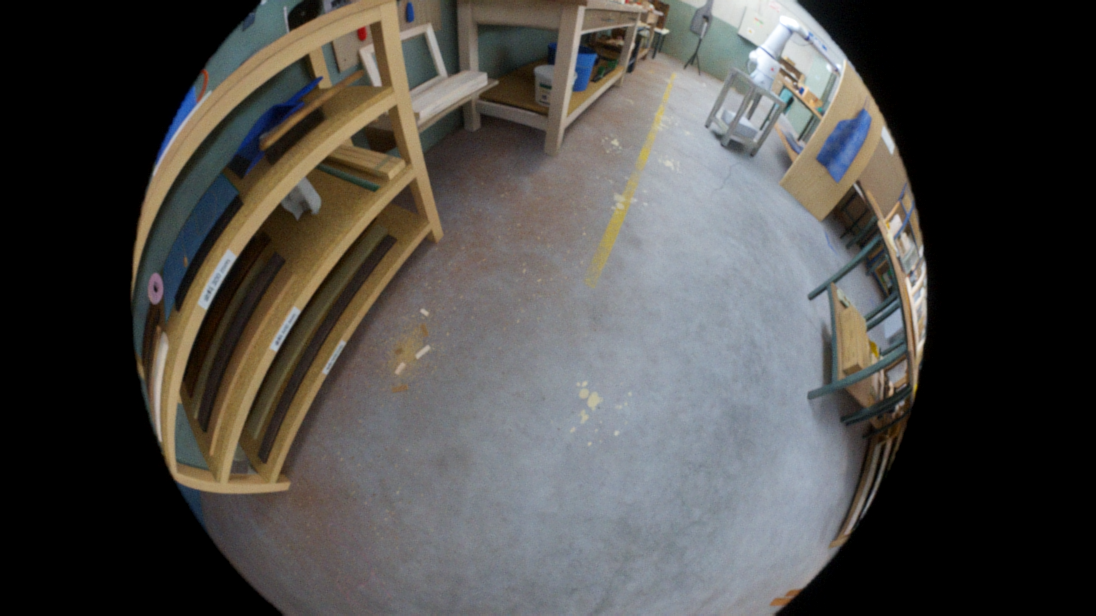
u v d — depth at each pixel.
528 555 0.579
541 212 1.101
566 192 1.163
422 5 0.595
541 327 0.894
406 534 0.574
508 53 1.293
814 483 0.596
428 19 0.678
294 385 0.593
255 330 0.417
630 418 0.782
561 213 1.106
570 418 0.777
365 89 0.453
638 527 0.622
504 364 0.836
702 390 0.825
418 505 0.625
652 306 0.953
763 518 0.576
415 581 0.493
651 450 0.737
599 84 1.368
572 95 1.240
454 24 0.818
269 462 0.481
